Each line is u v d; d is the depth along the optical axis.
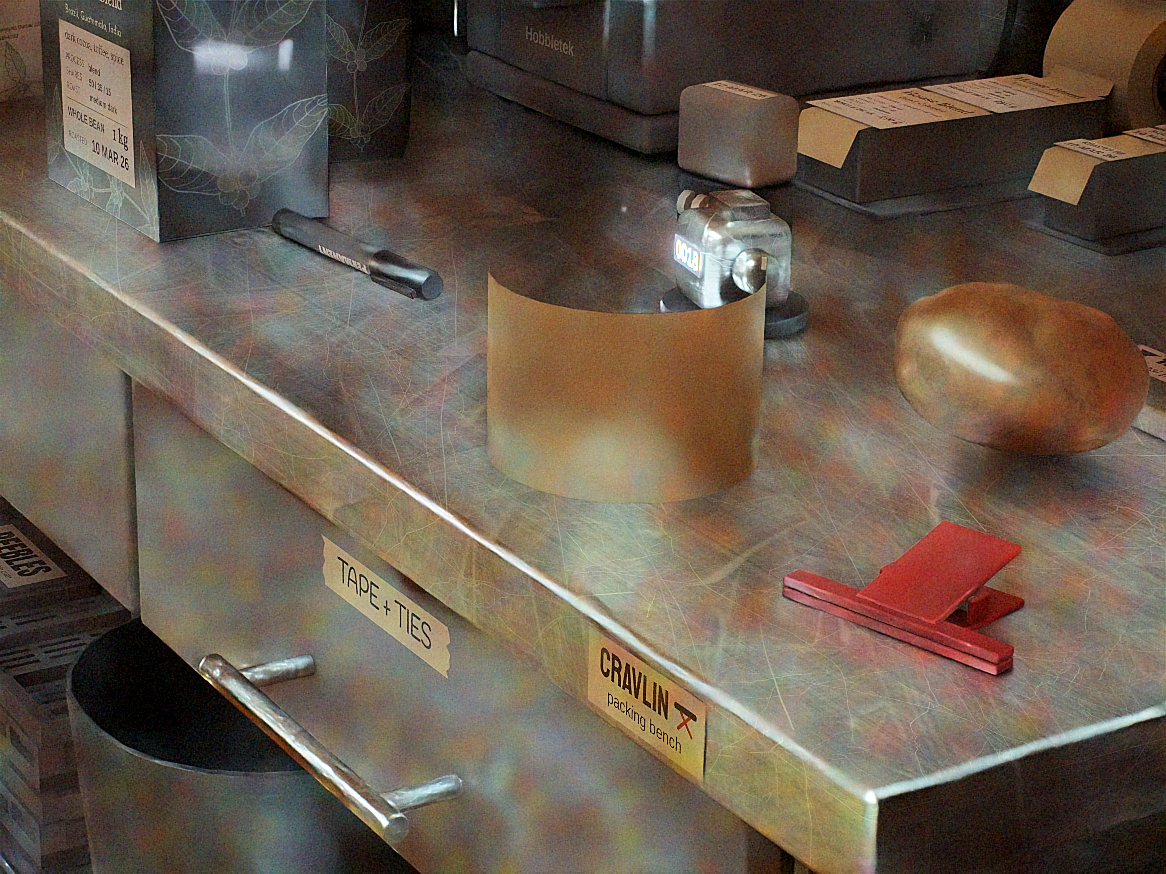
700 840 0.904
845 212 1.391
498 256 1.303
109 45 1.320
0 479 1.472
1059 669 0.875
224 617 1.230
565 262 1.296
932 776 0.804
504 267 1.286
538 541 0.968
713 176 1.308
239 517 1.195
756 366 1.021
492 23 1.588
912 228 1.365
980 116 1.416
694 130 1.310
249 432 1.135
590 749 0.958
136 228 1.333
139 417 1.279
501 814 1.026
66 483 1.382
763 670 0.870
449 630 1.038
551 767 0.986
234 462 1.190
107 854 1.693
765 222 1.191
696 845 0.907
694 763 0.871
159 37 1.281
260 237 1.325
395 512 1.029
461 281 1.263
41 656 2.038
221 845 1.622
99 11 1.323
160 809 1.627
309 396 1.108
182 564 1.263
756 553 0.962
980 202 1.407
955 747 0.821
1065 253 1.329
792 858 0.908
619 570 0.945
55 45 1.380
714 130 1.299
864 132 1.378
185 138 1.304
